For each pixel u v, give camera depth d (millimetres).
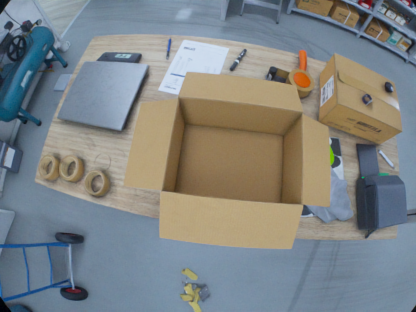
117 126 755
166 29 2070
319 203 571
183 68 878
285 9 2223
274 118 672
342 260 1455
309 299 1371
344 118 725
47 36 1475
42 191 1583
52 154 771
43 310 1244
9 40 1075
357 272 1415
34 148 1694
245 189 739
